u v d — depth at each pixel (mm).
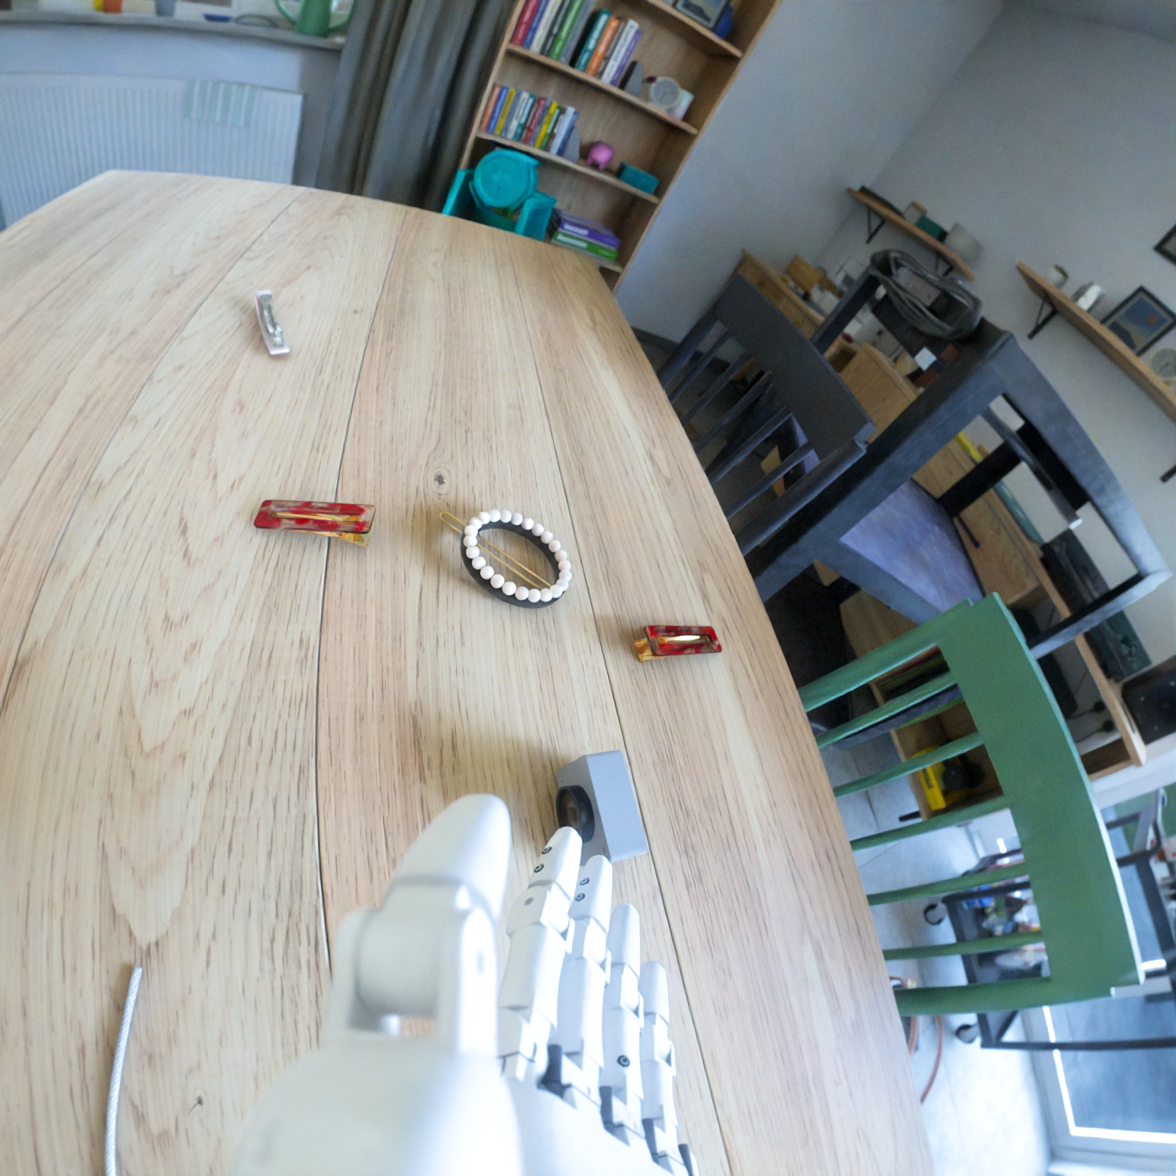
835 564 725
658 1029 111
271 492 258
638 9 1040
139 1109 79
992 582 1108
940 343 1351
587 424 437
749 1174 144
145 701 168
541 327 517
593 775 210
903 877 1215
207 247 361
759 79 1339
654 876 233
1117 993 803
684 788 272
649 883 230
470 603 281
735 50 1069
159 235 341
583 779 216
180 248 343
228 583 218
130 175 384
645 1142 63
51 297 240
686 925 223
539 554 325
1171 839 708
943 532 1043
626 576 348
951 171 1394
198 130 988
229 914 142
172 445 240
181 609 198
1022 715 330
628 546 367
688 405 2255
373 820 193
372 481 297
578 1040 81
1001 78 1060
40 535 171
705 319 697
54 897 106
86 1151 58
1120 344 873
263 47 890
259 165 1188
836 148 1614
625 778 216
